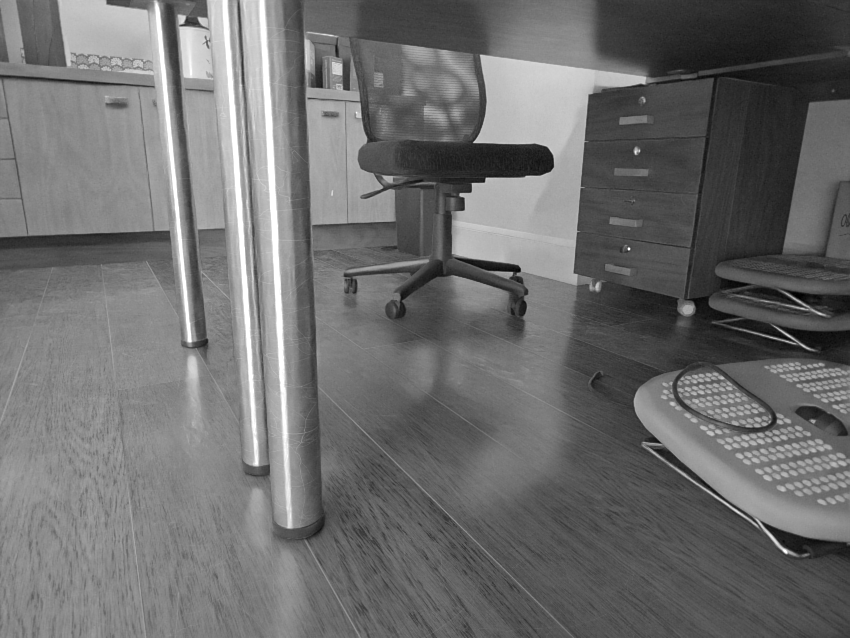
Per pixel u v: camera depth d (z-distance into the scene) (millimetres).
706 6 1071
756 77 1800
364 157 1615
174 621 514
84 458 793
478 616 525
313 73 2544
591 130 1745
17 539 622
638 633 509
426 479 753
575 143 1952
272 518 638
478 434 882
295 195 534
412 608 534
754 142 1532
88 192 2162
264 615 523
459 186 1583
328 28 1290
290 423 589
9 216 2057
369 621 518
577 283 2005
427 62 1833
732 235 1580
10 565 582
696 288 1553
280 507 618
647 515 682
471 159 1429
